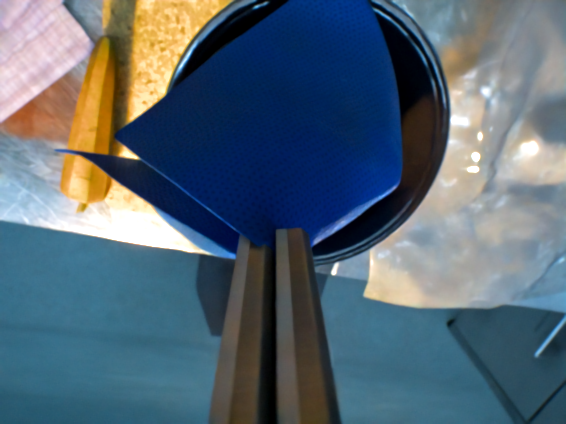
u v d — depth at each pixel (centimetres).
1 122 25.2
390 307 151.3
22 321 138.9
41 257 126.3
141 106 25.2
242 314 6.5
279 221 10.0
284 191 10.4
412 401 183.5
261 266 7.9
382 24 17.7
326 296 145.6
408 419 190.6
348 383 172.6
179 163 11.2
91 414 167.9
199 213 12.5
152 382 161.0
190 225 11.3
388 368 169.8
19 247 123.7
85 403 163.9
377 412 185.4
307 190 11.1
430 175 21.2
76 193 25.0
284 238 8.9
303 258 8.0
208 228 11.7
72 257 127.3
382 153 14.2
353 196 12.6
